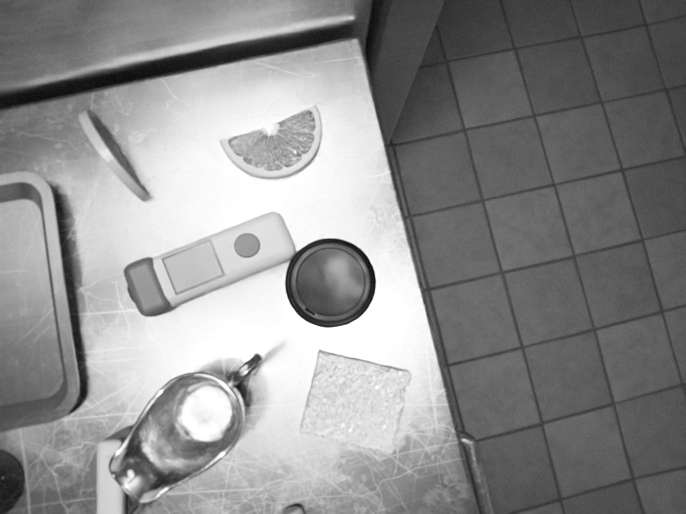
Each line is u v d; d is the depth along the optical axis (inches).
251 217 17.95
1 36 14.90
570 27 56.59
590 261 53.62
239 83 18.50
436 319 52.23
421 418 17.41
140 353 17.24
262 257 16.63
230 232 16.70
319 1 16.84
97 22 15.19
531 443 51.10
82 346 17.17
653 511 50.84
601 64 56.27
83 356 17.14
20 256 17.27
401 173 53.76
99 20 15.12
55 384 16.84
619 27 56.89
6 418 16.10
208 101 18.37
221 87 18.45
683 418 52.09
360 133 18.48
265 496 16.88
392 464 17.19
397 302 17.83
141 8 15.05
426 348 17.69
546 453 51.05
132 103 18.23
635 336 52.86
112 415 16.96
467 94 55.09
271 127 18.36
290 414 17.23
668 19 57.37
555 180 54.40
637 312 53.21
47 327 17.04
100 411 16.95
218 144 18.20
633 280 53.59
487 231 53.44
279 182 18.14
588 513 50.56
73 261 17.49
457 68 55.40
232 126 18.30
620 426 51.79
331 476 17.05
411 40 20.92
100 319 17.31
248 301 17.60
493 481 50.49
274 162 17.89
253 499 16.85
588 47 56.45
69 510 16.54
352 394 16.66
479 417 51.17
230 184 18.05
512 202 53.93
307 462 17.07
